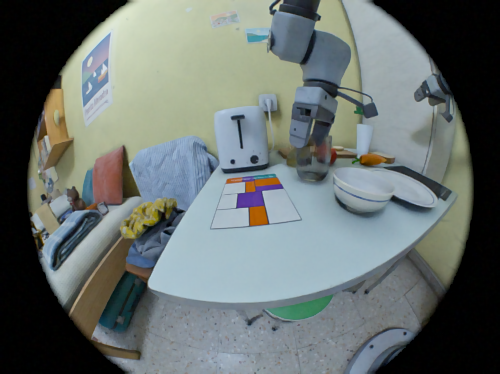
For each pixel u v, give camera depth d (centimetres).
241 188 25.6
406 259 43.4
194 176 51.8
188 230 15.7
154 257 28.1
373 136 46.5
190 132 56.9
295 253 11.2
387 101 30.3
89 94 31.3
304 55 12.5
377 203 10.3
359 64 35.8
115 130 50.0
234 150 31.6
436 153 15.8
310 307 22.0
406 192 14.2
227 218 17.4
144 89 42.3
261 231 14.6
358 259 8.6
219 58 39.9
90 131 45.3
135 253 34.5
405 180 17.2
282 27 8.8
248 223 16.1
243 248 12.6
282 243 12.6
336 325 32.4
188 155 49.5
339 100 48.8
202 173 53.3
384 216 12.2
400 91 21.2
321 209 16.7
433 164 18.1
